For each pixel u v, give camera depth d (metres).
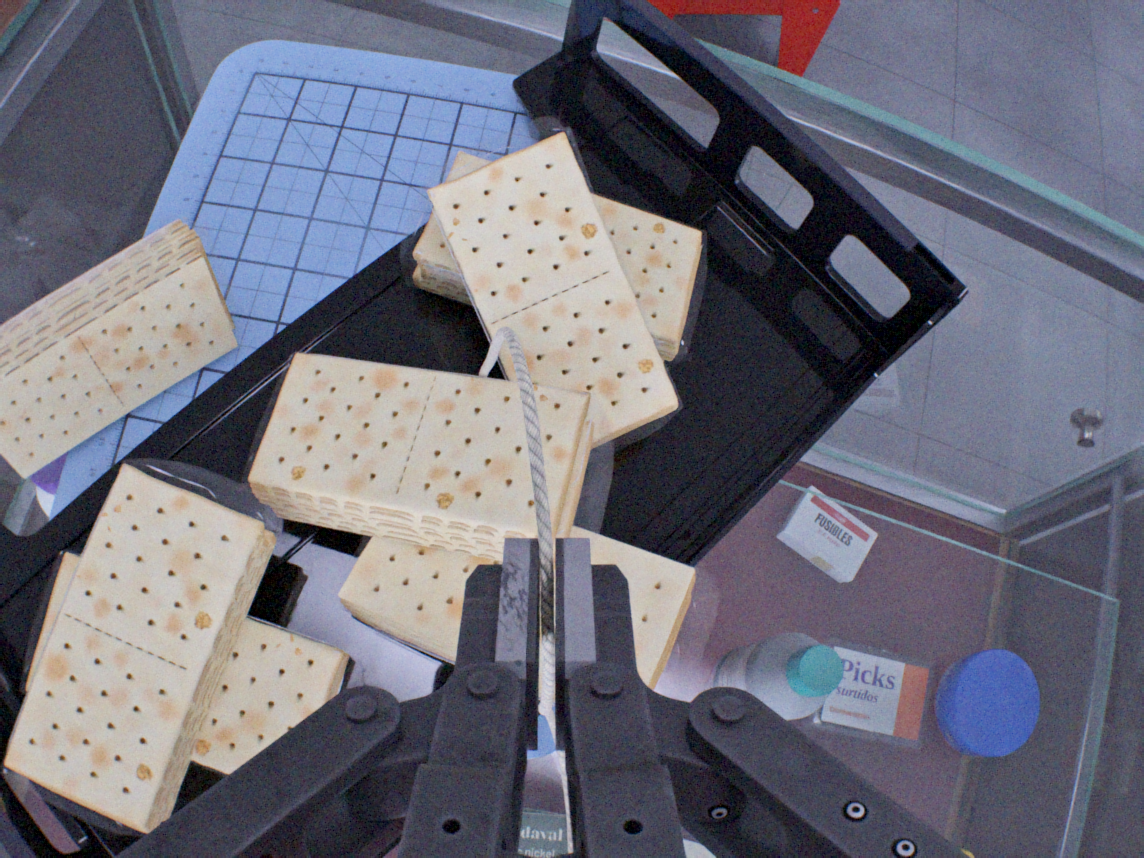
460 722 0.130
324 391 0.296
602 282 0.305
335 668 0.284
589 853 0.104
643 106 0.392
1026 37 1.835
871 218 0.332
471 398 0.288
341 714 0.131
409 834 0.107
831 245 0.360
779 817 0.118
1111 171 1.731
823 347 0.373
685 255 0.346
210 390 0.332
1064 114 1.765
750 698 0.134
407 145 0.390
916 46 1.756
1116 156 1.751
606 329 0.308
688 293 0.346
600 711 0.132
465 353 0.350
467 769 0.117
